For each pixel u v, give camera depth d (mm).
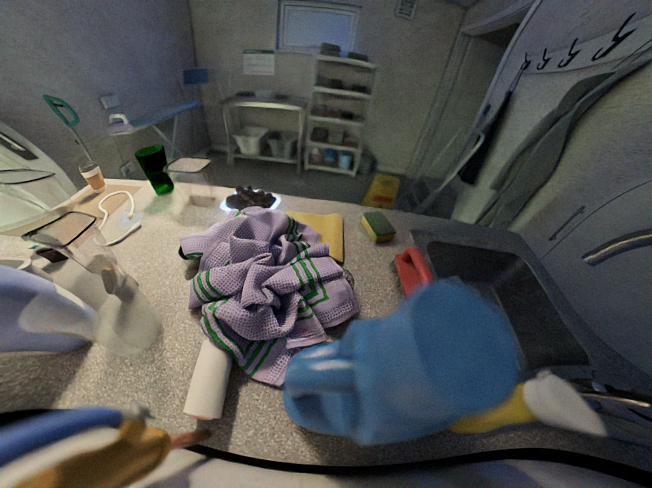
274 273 354
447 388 54
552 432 226
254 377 264
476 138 1540
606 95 641
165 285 353
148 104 1575
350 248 492
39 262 320
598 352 325
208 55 2010
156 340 278
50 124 862
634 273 335
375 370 89
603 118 640
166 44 1504
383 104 2393
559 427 228
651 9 615
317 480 168
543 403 99
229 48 1970
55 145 892
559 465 197
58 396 191
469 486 143
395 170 3043
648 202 332
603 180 626
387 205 1668
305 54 2037
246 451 199
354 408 123
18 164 733
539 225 943
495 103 1286
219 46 1942
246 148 2445
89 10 953
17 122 780
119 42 1098
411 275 406
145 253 398
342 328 344
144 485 108
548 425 229
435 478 164
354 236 526
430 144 2584
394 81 2180
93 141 1113
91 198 509
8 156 713
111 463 76
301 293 334
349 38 1956
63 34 878
